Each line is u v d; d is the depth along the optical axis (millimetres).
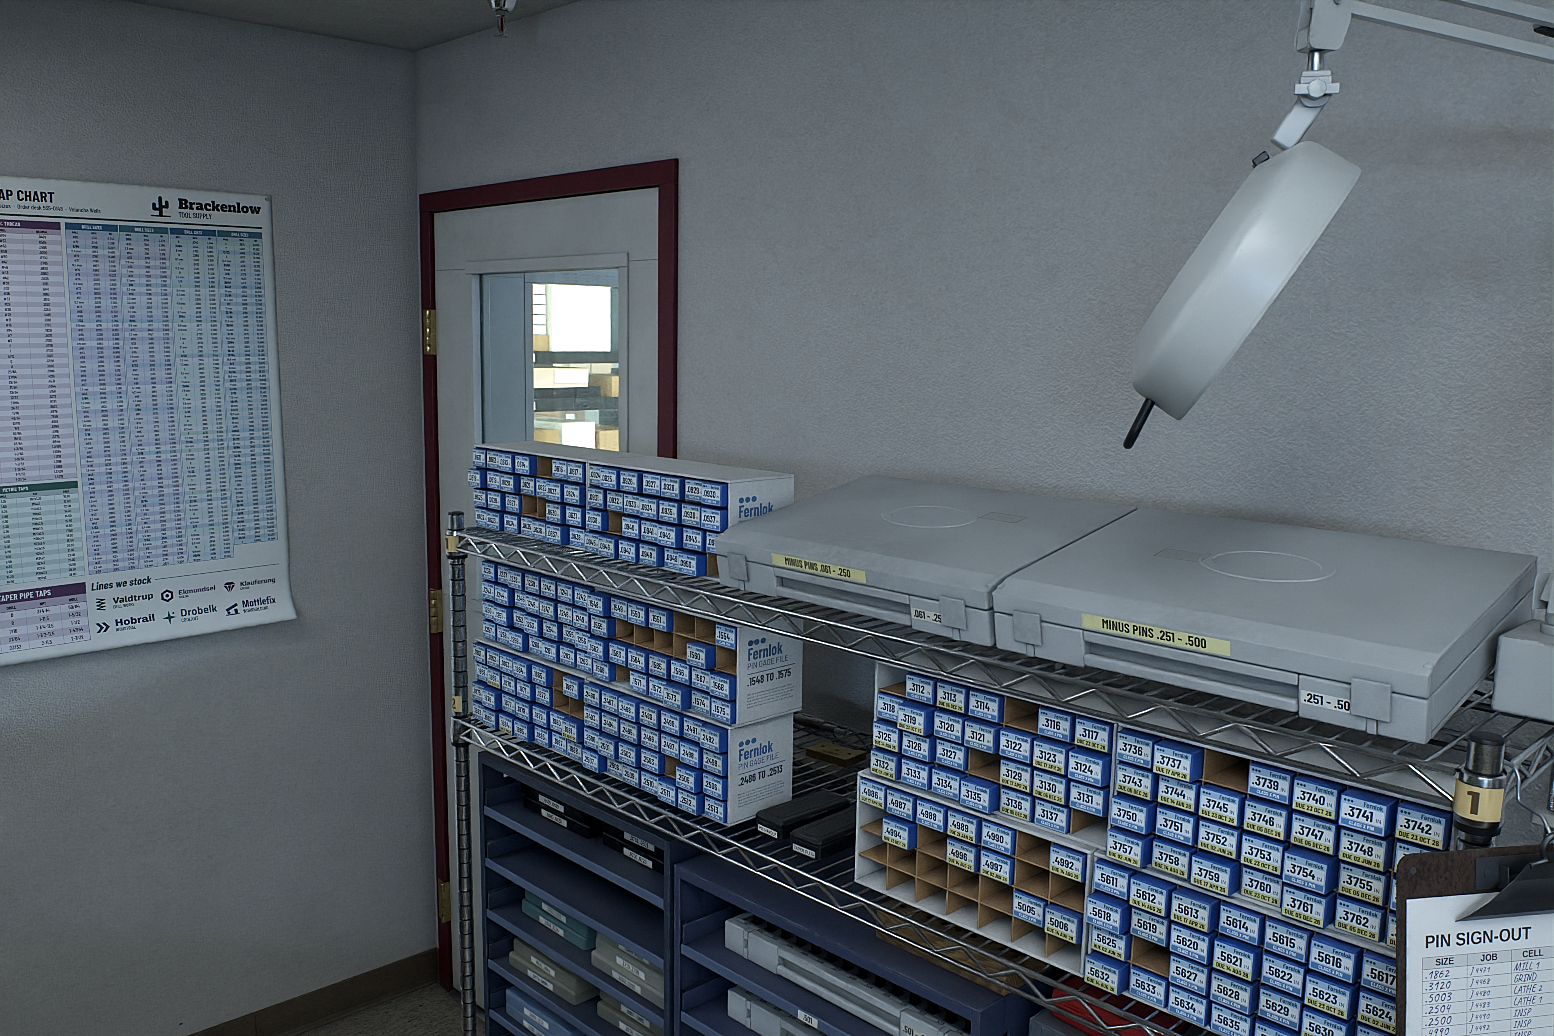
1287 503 1654
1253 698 1083
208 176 2835
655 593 1630
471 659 3217
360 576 3216
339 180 3053
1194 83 1692
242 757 3050
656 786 1699
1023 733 1275
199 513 2907
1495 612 1083
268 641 3064
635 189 2595
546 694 1883
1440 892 911
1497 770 928
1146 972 1188
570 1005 1959
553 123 2751
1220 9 1656
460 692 2030
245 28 2852
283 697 3107
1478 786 929
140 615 2841
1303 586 1161
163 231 2772
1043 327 1901
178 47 2755
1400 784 1031
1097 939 1219
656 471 1685
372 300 3151
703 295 2448
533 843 2130
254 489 2992
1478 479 1483
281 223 2966
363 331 3144
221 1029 3085
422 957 3473
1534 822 1086
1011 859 1290
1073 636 1206
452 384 3159
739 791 1615
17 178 2556
